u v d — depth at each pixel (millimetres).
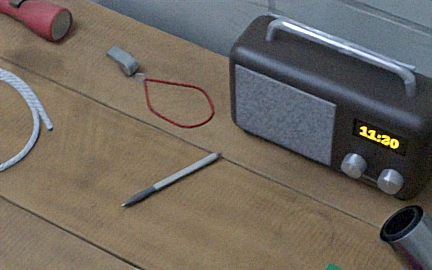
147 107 1282
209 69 1323
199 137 1247
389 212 1164
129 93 1299
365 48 1115
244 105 1182
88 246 1144
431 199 1175
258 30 1147
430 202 1172
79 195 1193
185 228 1157
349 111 1088
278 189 1190
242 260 1126
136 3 1399
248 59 1127
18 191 1199
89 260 1132
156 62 1334
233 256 1130
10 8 1370
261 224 1158
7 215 1176
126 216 1171
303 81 1102
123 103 1287
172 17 1377
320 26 1229
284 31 1145
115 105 1285
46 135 1256
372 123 1081
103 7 1408
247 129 1214
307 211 1168
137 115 1273
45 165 1224
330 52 1121
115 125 1264
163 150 1235
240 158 1223
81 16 1397
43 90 1307
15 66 1337
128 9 1419
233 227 1156
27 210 1187
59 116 1276
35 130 1251
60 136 1254
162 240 1147
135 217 1169
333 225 1154
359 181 1195
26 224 1167
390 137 1080
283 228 1153
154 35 1368
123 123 1266
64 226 1164
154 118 1269
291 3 1228
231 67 1151
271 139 1201
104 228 1160
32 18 1342
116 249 1141
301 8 1224
